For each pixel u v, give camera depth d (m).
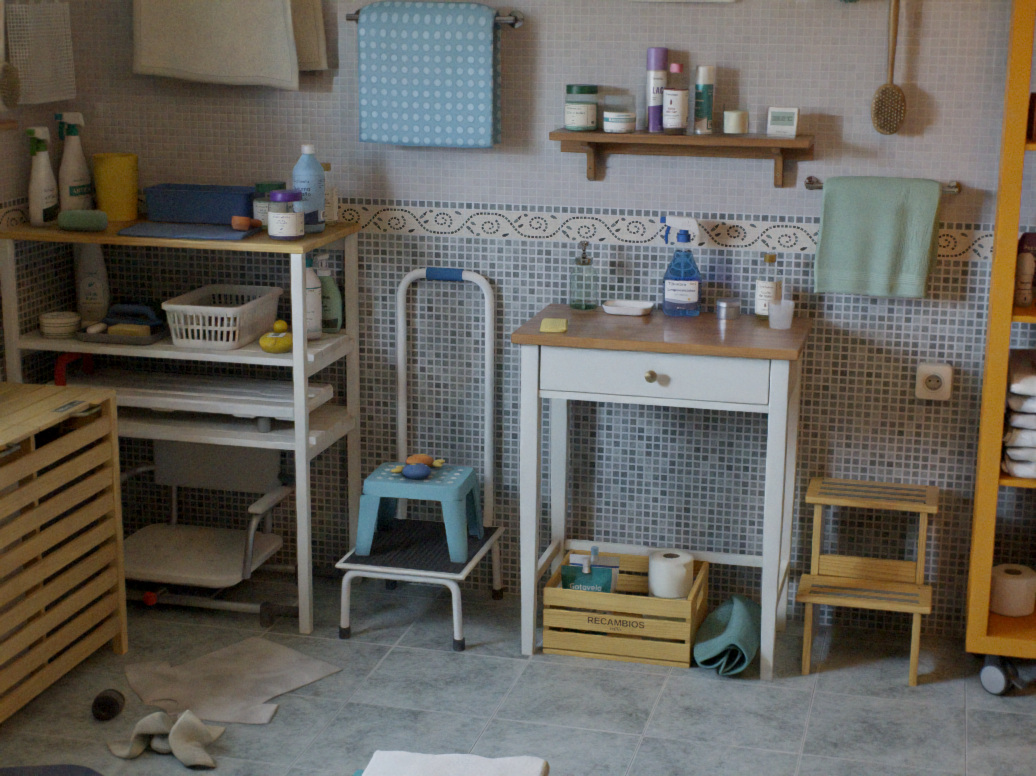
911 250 3.979
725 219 4.155
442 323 4.399
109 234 4.148
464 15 4.092
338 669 4.012
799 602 4.330
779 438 3.835
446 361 4.420
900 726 3.740
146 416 4.378
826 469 4.234
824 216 4.011
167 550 4.460
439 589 4.556
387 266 4.401
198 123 4.441
